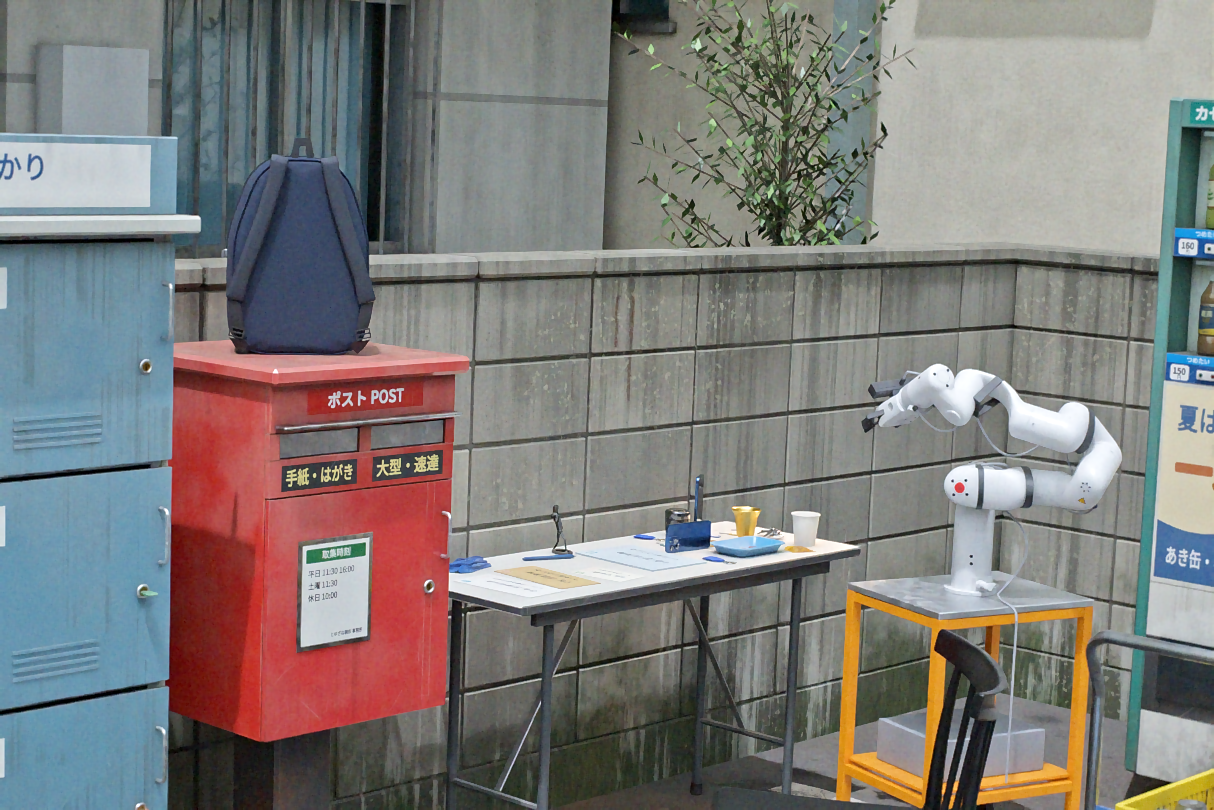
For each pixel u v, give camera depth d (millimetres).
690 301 6061
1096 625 7033
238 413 4478
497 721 5714
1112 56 7264
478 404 5544
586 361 5800
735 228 8374
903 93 7826
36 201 3958
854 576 6724
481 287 5507
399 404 4646
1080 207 7380
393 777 5479
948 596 5505
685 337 6062
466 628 5607
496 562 5460
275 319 4605
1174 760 5969
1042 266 7092
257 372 4405
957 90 7675
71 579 4098
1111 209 7303
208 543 4571
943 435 6970
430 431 4722
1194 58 7068
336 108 7569
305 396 4468
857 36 7693
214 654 4581
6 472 3976
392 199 7998
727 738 6381
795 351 6405
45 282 3990
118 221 4026
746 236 7250
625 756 6079
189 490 4603
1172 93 7128
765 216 6789
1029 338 7134
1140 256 6837
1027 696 7220
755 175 6782
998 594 5484
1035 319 7113
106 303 4086
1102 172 7317
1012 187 7552
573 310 5744
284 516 4463
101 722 4180
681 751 6244
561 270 5681
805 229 6972
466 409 5517
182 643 4653
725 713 6362
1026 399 7155
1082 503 5363
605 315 5831
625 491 5961
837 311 6522
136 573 4200
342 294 4632
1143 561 5996
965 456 7069
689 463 6143
